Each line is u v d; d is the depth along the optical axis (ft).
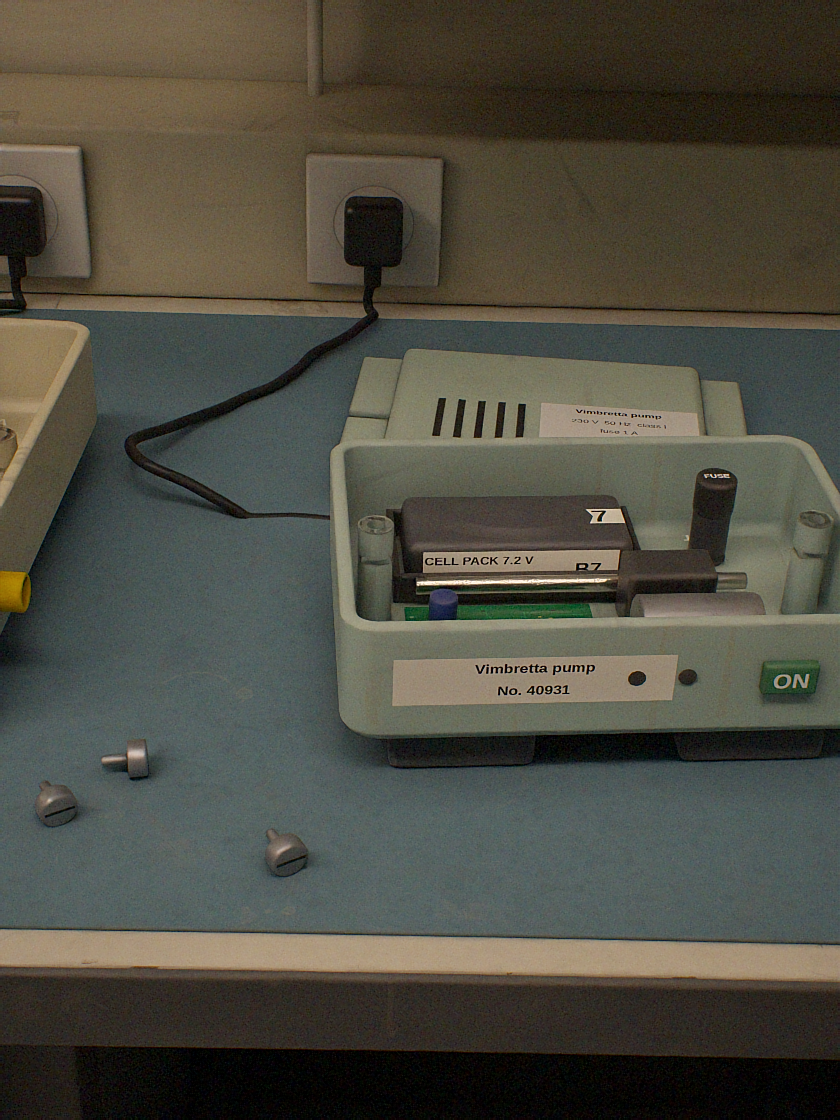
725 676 2.105
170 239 3.399
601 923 1.969
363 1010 1.922
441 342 3.319
